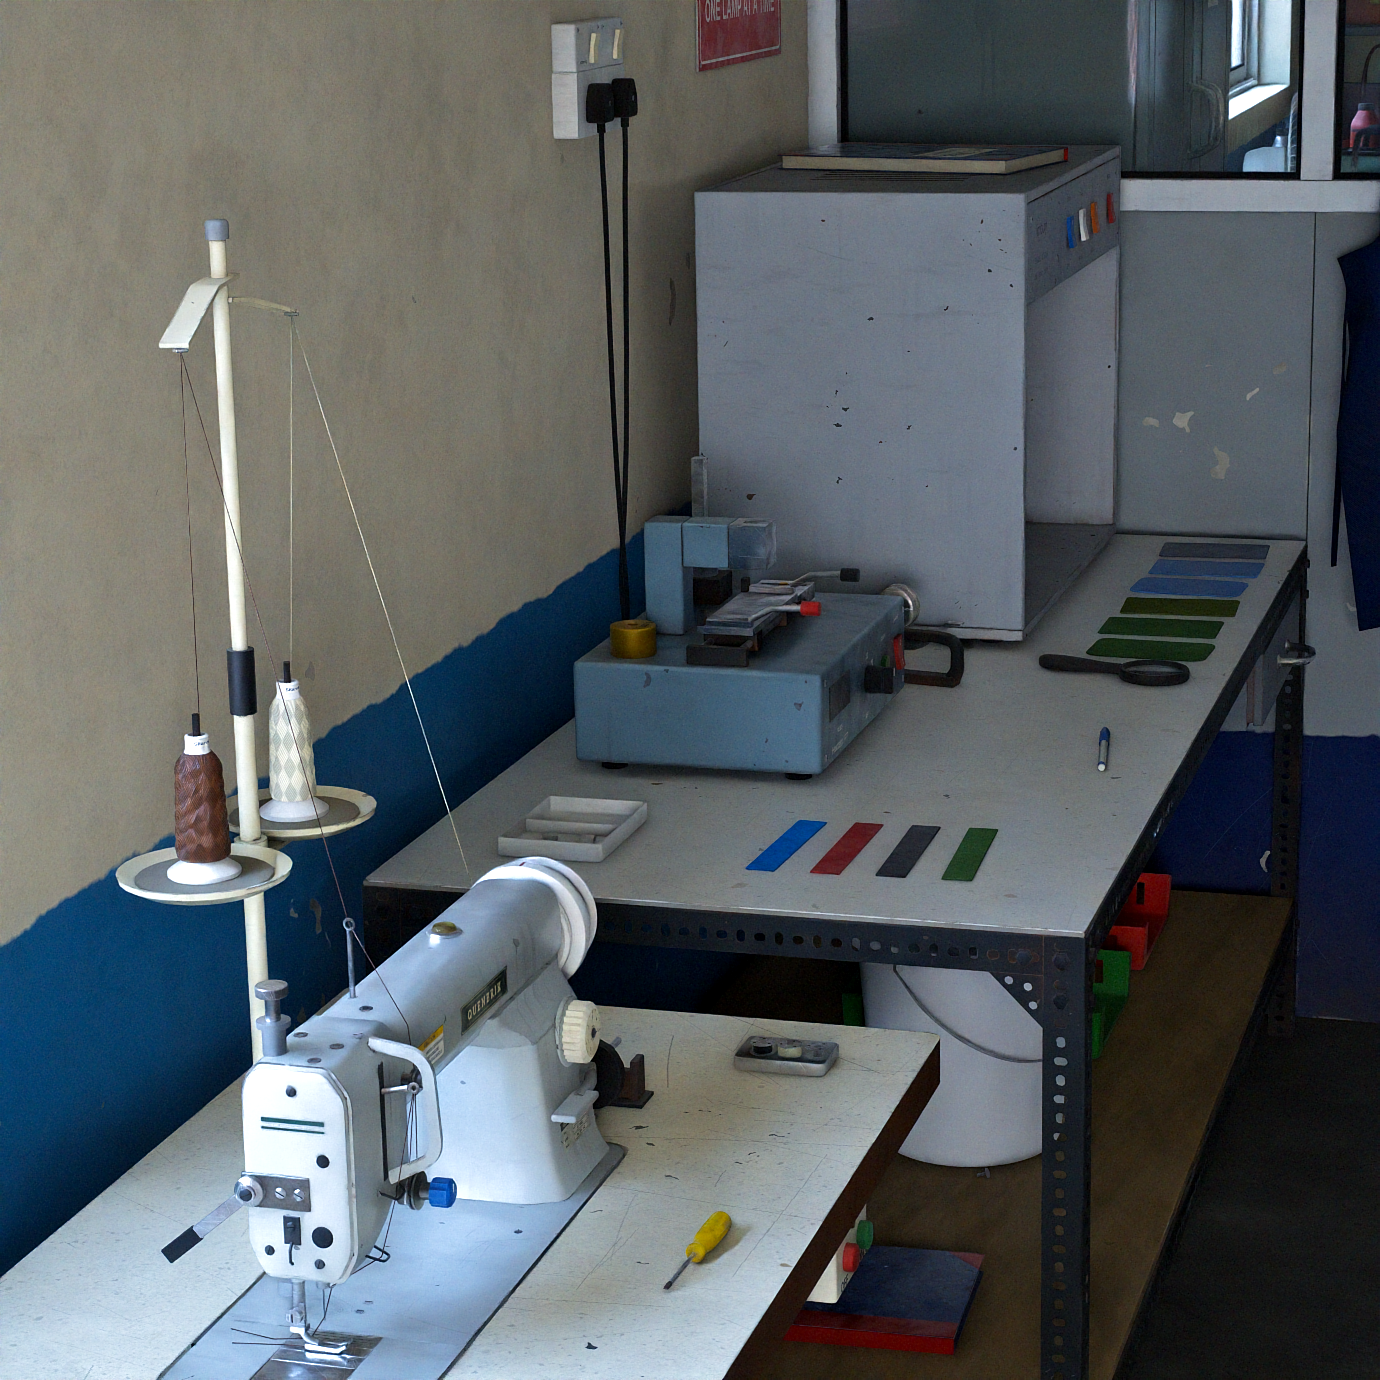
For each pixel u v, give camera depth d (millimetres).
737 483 4154
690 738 3537
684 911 3125
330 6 3135
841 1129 2551
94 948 2758
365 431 3274
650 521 3646
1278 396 4767
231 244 2947
